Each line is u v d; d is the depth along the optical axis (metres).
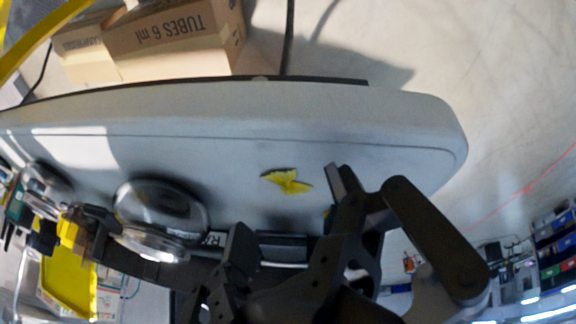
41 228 0.302
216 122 0.130
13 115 0.160
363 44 0.804
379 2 0.655
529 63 0.656
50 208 0.191
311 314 0.054
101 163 0.179
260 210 0.226
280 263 0.256
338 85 0.146
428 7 0.628
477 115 1.002
